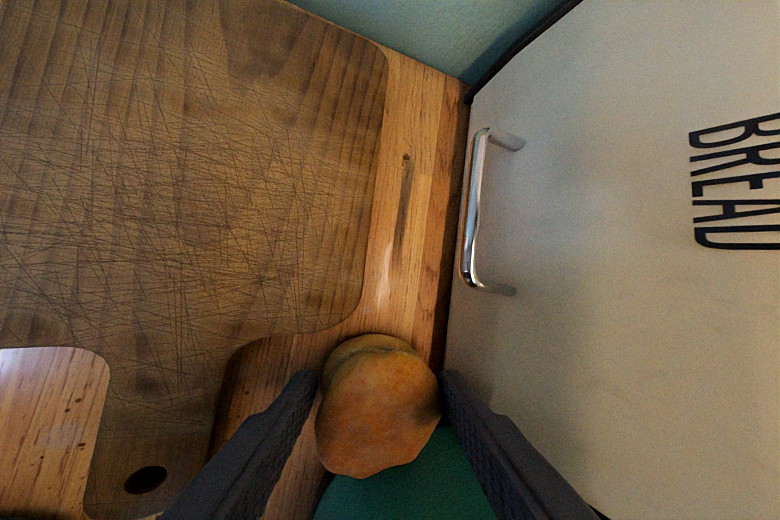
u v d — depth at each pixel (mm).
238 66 94
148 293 78
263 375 103
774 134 53
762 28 59
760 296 51
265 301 90
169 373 78
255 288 89
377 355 90
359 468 73
